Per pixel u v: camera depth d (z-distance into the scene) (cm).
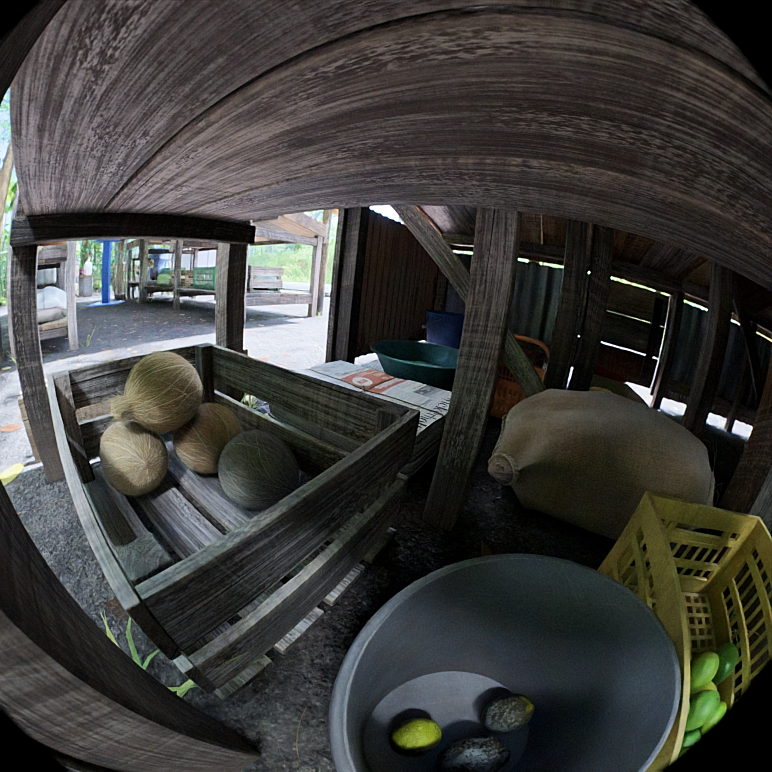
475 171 20.5
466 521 43.7
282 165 23.3
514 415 53.5
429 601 16.2
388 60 8.6
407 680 18.9
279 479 36.9
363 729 12.8
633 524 24.7
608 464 34.4
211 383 55.5
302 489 19.6
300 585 21.0
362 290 105.1
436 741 10.9
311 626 24.4
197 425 41.3
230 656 14.5
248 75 9.4
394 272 119.7
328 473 21.8
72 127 8.3
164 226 40.8
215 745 5.2
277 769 8.3
